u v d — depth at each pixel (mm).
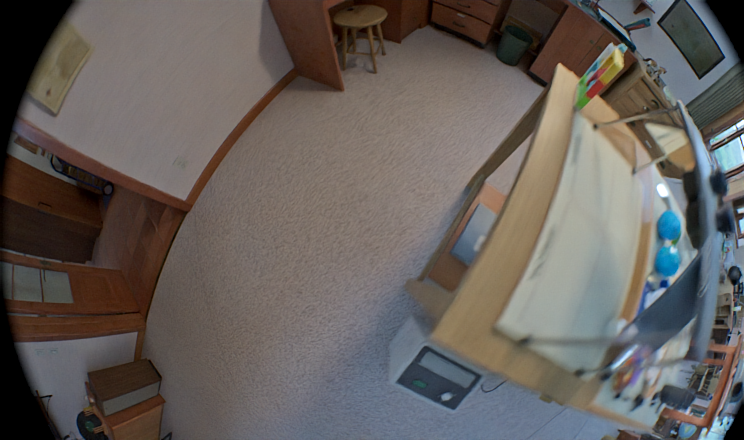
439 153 1316
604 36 622
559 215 314
